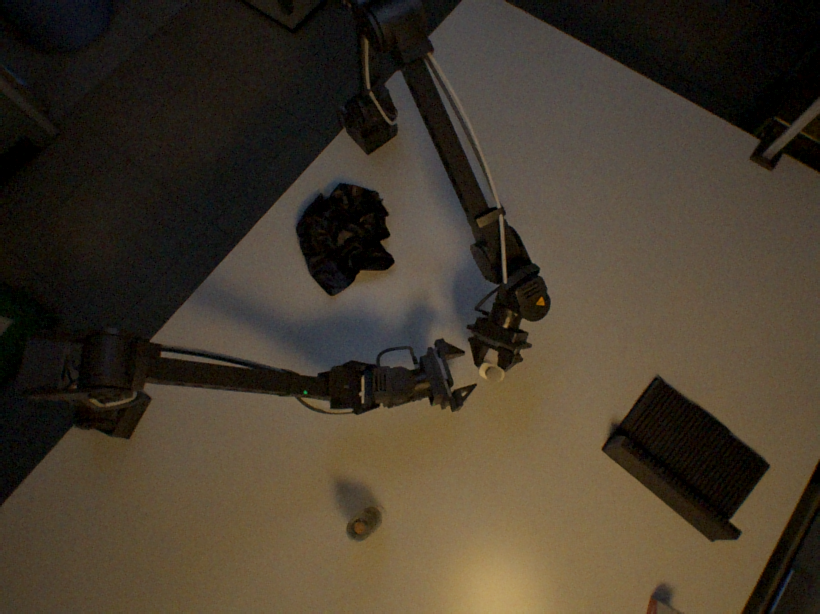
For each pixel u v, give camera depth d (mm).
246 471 1106
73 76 2477
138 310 2109
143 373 683
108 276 2157
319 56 2474
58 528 1079
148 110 2405
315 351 1181
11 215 2257
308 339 1190
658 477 1002
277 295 1224
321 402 1146
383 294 1218
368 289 1223
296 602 1028
